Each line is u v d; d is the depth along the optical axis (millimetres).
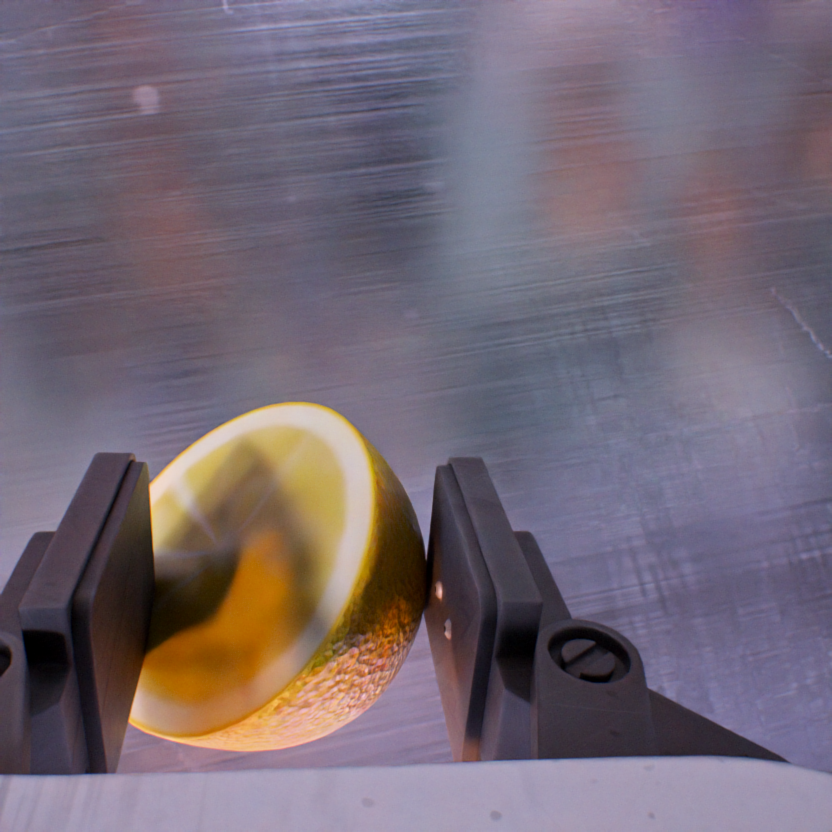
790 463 182
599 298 191
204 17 208
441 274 190
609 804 56
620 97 211
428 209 195
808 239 202
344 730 155
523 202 198
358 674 116
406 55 209
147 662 125
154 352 177
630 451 179
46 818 51
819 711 164
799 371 189
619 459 178
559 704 85
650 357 187
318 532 120
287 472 131
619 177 203
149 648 127
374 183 196
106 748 100
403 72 207
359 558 113
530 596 97
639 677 89
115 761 106
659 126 209
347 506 119
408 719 157
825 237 202
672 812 56
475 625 101
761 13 226
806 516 178
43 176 189
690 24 222
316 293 185
